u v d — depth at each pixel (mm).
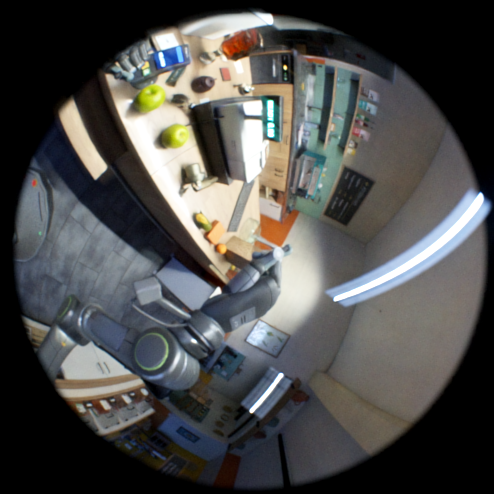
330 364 1615
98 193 557
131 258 1132
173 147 309
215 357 4491
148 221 1183
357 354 1203
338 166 1725
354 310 1995
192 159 458
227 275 1847
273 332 2034
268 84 765
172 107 233
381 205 1672
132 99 105
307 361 1724
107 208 697
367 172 1448
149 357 87
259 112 351
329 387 1006
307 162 1813
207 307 162
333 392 867
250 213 1229
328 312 2082
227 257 1181
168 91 170
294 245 2758
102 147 194
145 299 93
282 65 465
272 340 1971
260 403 2560
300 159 1634
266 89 842
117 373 528
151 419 860
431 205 574
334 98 721
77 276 522
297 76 537
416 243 894
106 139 187
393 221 1599
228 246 1065
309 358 1745
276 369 1722
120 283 1058
